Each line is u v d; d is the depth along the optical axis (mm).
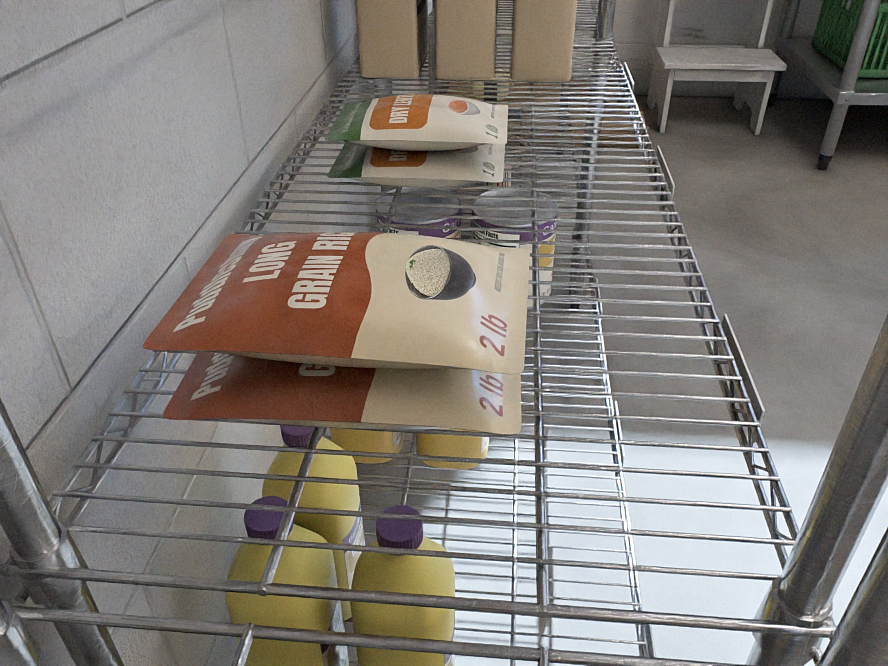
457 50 1116
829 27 2480
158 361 642
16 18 440
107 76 541
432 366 429
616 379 1489
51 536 414
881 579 288
